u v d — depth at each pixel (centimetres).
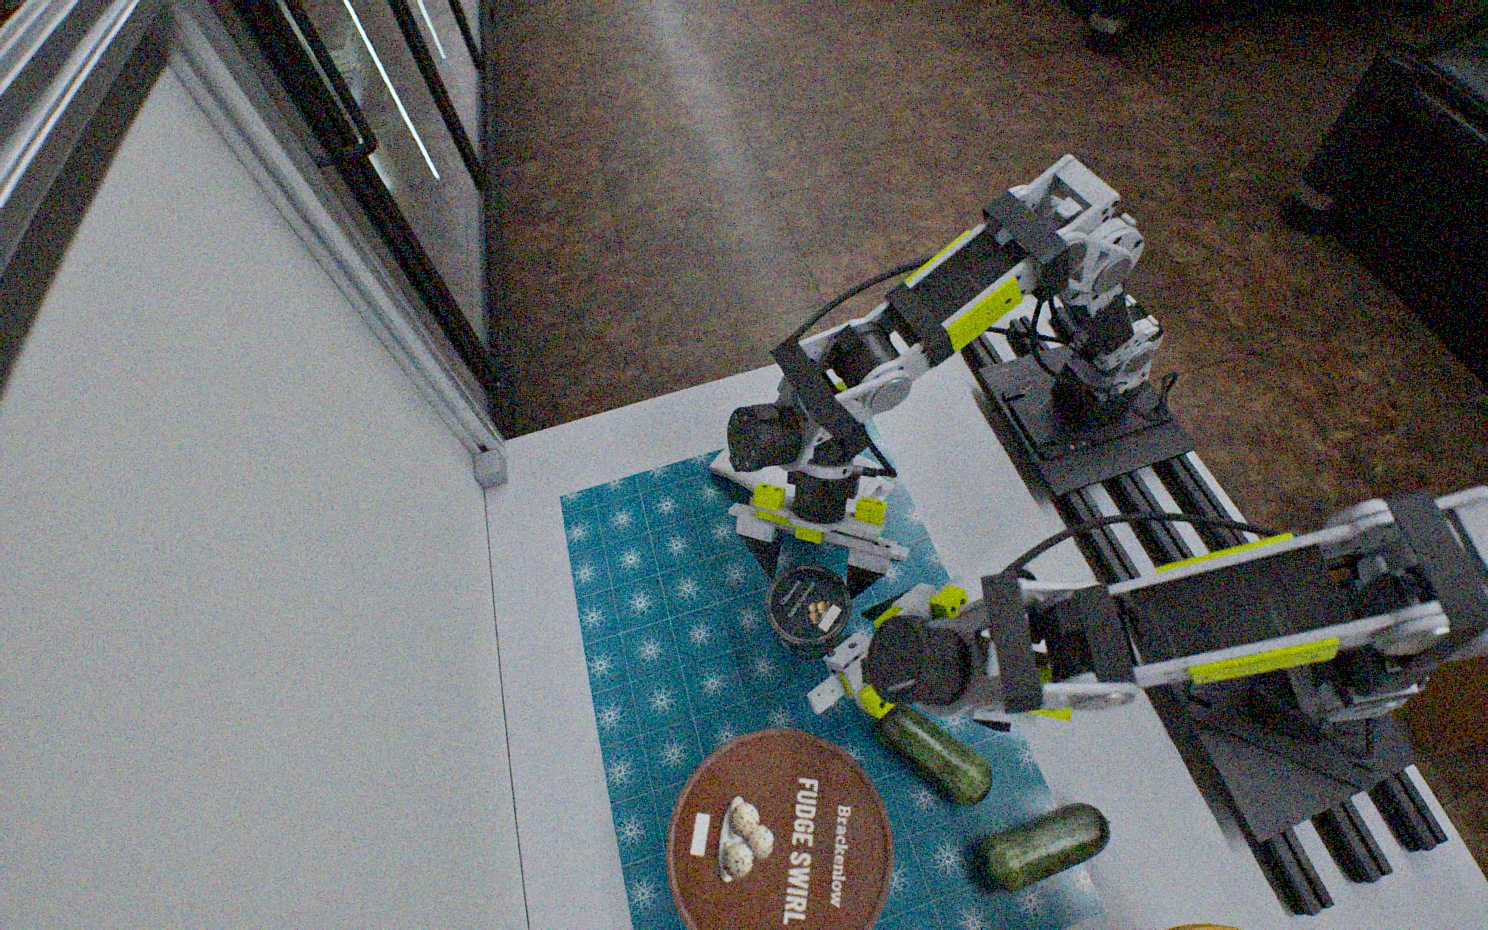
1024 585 43.6
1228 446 172.3
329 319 61.6
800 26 310.9
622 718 75.8
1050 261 51.2
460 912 53.6
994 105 264.3
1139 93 264.8
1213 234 216.5
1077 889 63.6
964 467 90.5
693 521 88.8
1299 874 59.9
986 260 54.3
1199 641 38.9
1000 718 46.7
